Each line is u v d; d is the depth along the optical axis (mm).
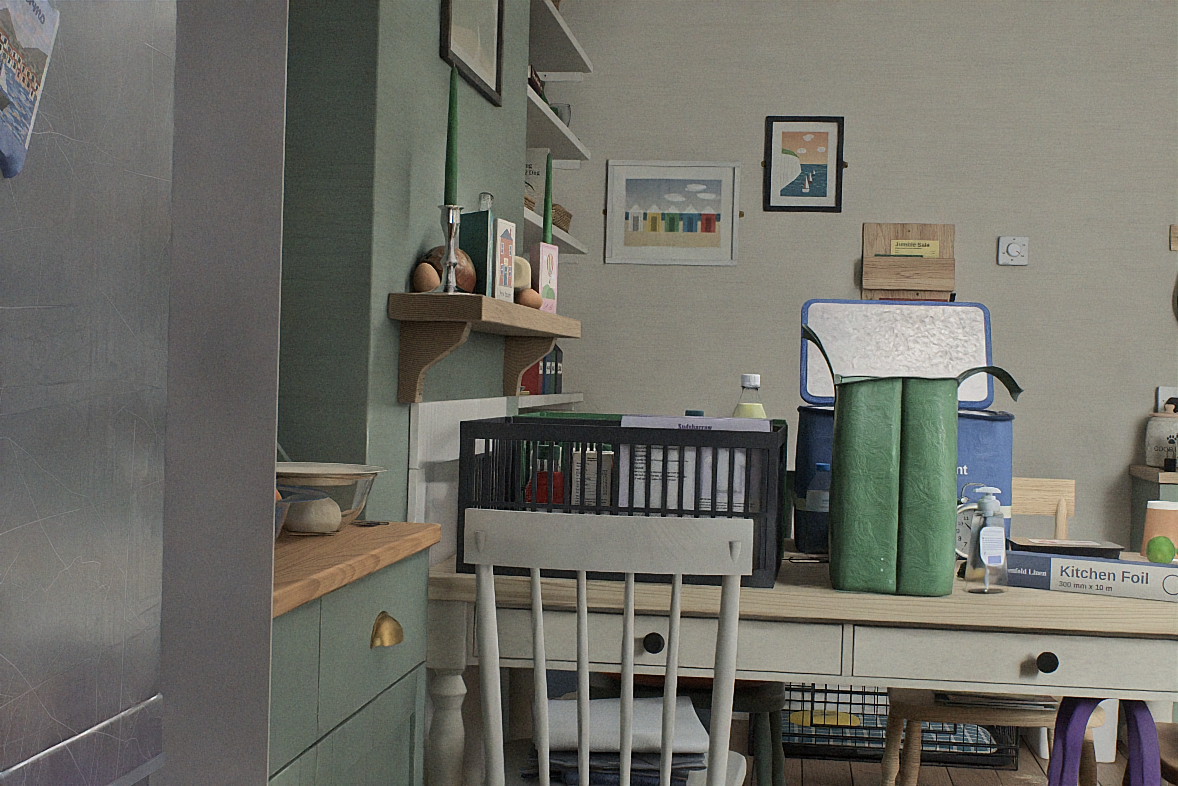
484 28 3117
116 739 777
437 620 2627
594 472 2769
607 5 5143
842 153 5038
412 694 2257
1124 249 4949
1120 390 4956
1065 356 4975
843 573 2542
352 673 1942
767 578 2569
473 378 3148
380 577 2061
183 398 1024
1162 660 2502
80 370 728
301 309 2394
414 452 2632
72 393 720
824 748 4595
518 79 3539
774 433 2565
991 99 4995
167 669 1011
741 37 5090
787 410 5085
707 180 5103
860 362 3373
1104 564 2595
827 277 5065
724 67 5098
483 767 3303
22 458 675
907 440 2517
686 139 5116
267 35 1161
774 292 5086
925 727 4796
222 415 1094
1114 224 4952
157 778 1000
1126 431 4955
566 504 2617
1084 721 2566
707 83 5106
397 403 2553
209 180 1057
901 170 5032
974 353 3362
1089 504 4971
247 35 1120
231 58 1090
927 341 3385
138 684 804
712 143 5106
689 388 5123
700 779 2536
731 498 2576
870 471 2528
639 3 5130
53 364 701
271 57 1172
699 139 5111
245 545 1149
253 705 1176
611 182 5131
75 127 715
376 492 2441
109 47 747
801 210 5056
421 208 2674
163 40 810
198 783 1070
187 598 1041
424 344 2543
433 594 2609
